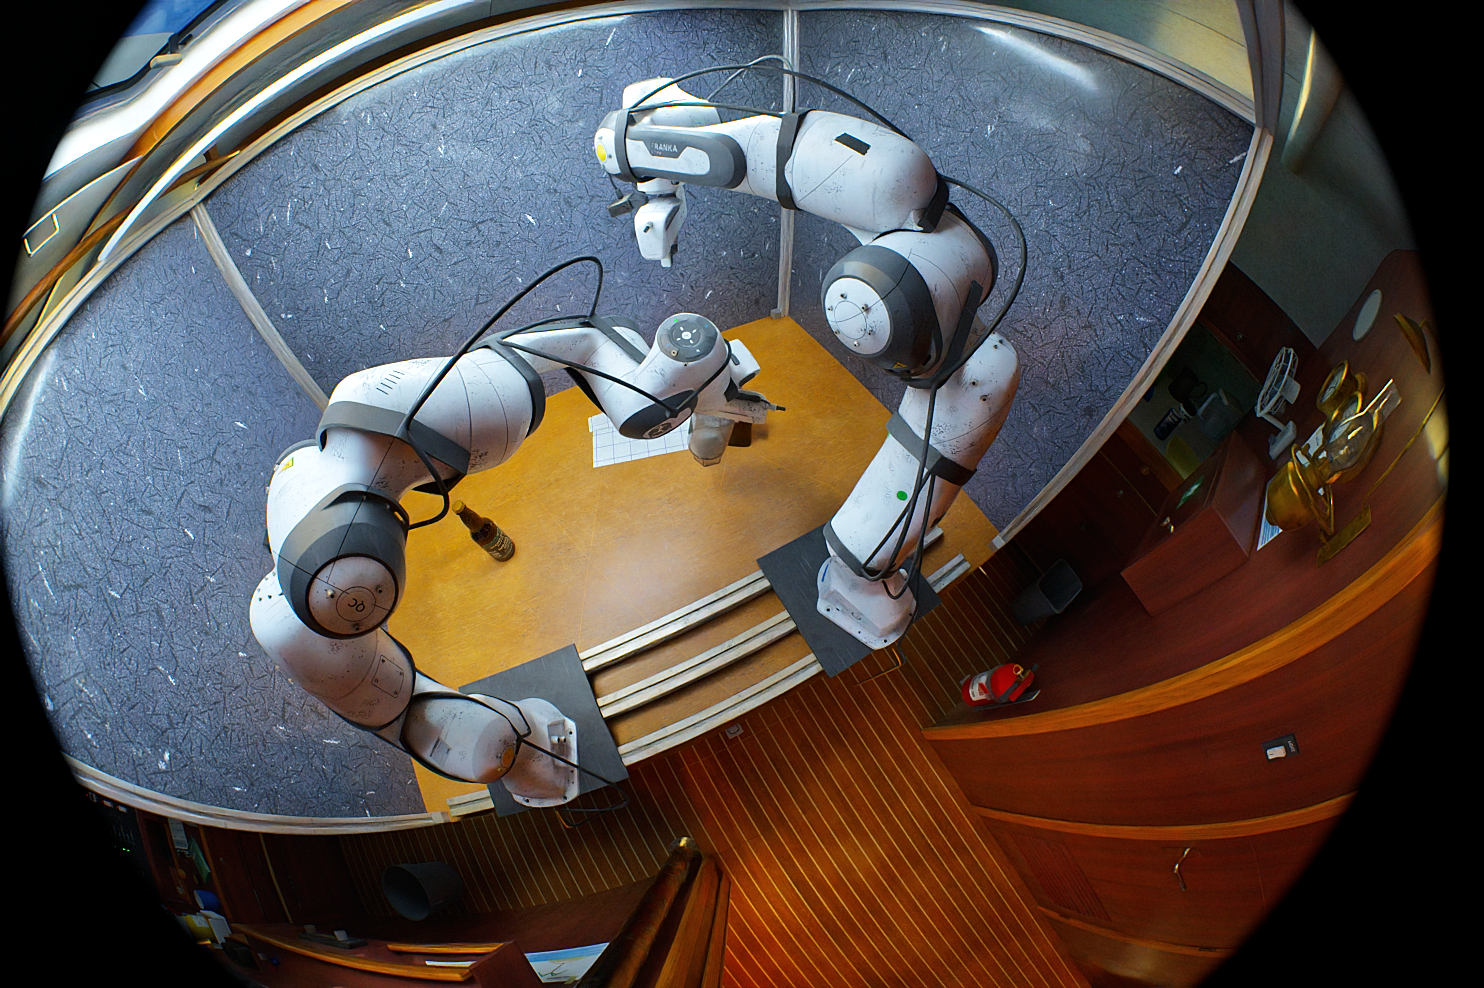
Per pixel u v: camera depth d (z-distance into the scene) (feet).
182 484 1.053
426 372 0.937
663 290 3.962
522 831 3.484
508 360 1.185
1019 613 4.767
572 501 3.419
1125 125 0.996
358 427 0.757
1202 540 1.535
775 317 4.795
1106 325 1.636
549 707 2.223
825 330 4.293
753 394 2.197
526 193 2.691
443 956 0.792
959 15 1.320
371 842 2.902
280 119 2.213
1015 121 1.526
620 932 1.391
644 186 1.908
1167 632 1.612
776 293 4.651
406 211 2.286
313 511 0.656
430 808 1.828
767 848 3.435
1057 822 1.959
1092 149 1.233
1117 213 1.297
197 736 0.555
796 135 1.052
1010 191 1.814
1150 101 0.800
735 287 4.333
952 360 1.043
